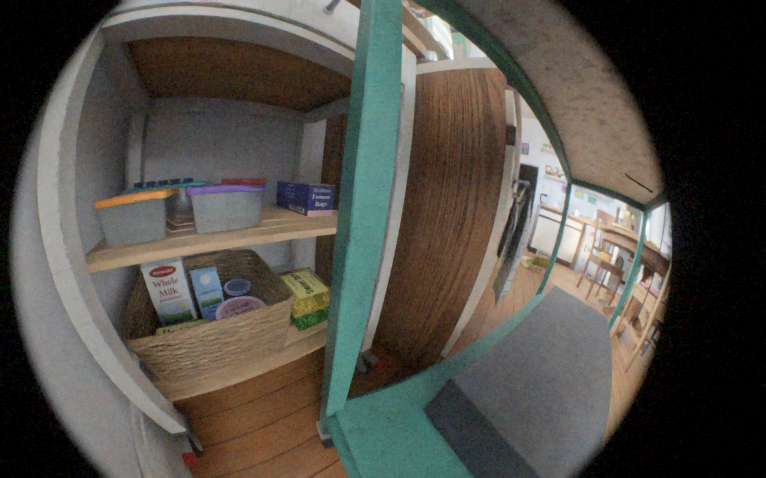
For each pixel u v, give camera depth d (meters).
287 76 0.274
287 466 0.222
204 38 0.110
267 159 0.584
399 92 0.099
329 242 0.766
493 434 0.100
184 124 0.366
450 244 0.406
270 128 0.547
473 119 0.298
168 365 0.200
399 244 0.519
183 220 0.293
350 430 0.193
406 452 0.154
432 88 0.343
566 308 0.296
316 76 0.278
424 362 0.490
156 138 0.325
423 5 0.078
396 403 0.237
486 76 0.232
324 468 0.230
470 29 0.089
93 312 0.084
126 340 0.145
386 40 0.080
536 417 0.088
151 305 0.314
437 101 0.346
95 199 0.160
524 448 0.059
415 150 0.429
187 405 0.287
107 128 0.145
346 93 0.351
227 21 0.082
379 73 0.090
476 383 0.169
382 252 0.379
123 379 0.103
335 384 0.187
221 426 0.273
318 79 0.290
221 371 0.285
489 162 0.300
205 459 0.174
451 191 0.383
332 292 0.163
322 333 0.451
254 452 0.237
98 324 0.088
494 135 0.274
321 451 0.272
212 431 0.251
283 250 0.748
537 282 1.205
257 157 0.560
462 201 0.367
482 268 0.355
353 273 0.137
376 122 0.103
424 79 0.348
